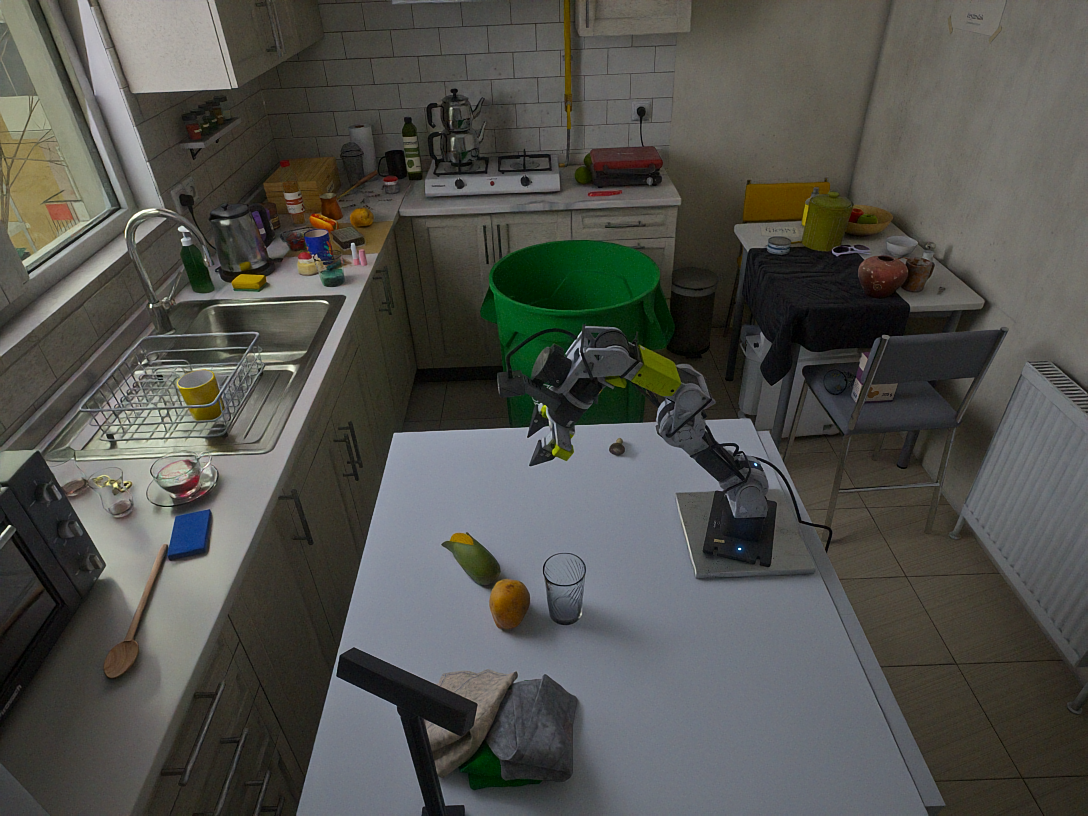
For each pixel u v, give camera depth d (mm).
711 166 3235
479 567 1290
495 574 1292
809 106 3089
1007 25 2165
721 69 2994
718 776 1015
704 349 3510
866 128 3115
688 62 2976
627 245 2928
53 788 936
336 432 1986
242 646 1343
